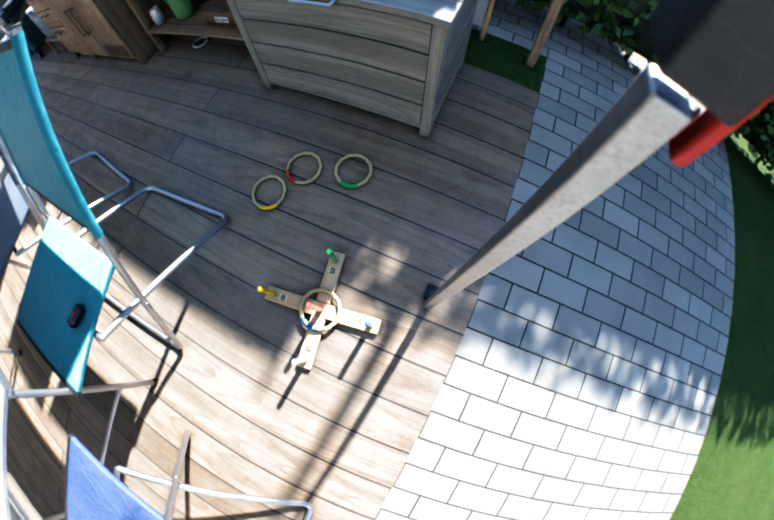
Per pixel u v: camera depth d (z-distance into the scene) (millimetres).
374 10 728
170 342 987
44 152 379
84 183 1207
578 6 1127
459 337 1015
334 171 1166
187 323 1029
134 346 1000
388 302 1049
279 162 1192
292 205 1142
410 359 999
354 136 1216
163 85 1351
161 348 1002
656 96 89
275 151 1206
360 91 1102
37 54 1612
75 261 640
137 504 473
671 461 830
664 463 832
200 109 1284
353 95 1140
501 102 1263
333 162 1186
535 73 1318
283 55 1042
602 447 885
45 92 1488
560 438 907
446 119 1235
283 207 1141
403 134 1216
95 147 1266
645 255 1077
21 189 620
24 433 825
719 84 59
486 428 931
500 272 1070
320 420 946
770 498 589
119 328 1017
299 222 1125
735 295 1010
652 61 1118
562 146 1206
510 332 1015
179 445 903
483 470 890
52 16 990
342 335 1021
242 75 1331
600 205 1135
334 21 811
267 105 1271
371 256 1090
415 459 909
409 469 899
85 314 602
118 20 1078
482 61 1331
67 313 601
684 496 762
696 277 1044
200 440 914
